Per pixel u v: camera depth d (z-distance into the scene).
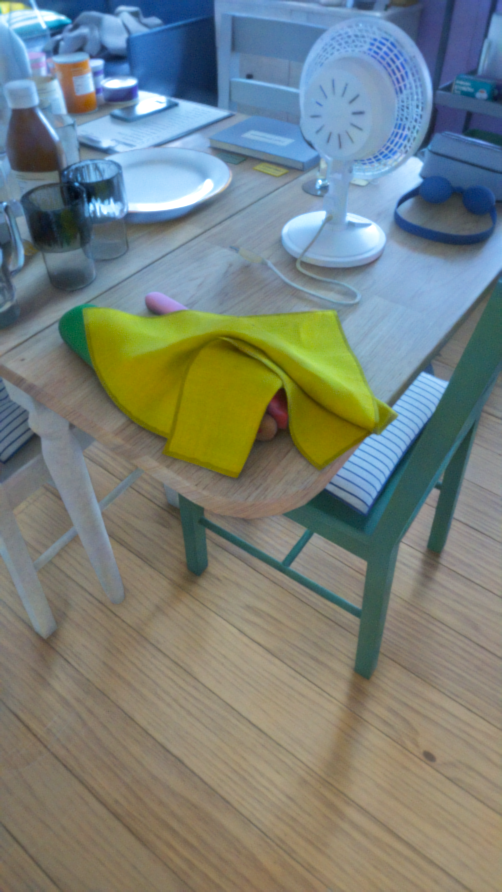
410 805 0.988
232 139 1.073
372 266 0.790
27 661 1.172
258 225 0.871
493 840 0.947
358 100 0.663
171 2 2.943
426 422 0.962
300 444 0.558
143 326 0.656
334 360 0.642
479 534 1.373
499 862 0.924
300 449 0.554
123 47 2.628
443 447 0.640
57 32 3.188
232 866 0.930
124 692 1.129
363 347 0.669
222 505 0.527
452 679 1.138
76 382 0.629
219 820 0.976
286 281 0.756
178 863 0.933
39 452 0.955
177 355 0.576
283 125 1.123
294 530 1.388
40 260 0.808
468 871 0.917
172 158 1.021
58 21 3.061
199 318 0.675
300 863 0.931
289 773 1.027
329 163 0.753
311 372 0.570
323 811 0.984
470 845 0.943
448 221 0.882
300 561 1.329
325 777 1.021
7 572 1.316
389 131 0.696
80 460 0.915
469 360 0.551
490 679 1.136
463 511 1.419
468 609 1.241
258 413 0.527
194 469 0.545
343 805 0.990
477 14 2.330
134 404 0.595
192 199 0.893
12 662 1.171
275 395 0.551
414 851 0.939
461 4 2.341
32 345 0.674
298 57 1.248
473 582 1.289
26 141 0.752
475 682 1.133
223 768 1.034
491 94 1.971
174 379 0.591
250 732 1.077
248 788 1.011
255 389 0.528
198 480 0.536
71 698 1.121
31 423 0.835
